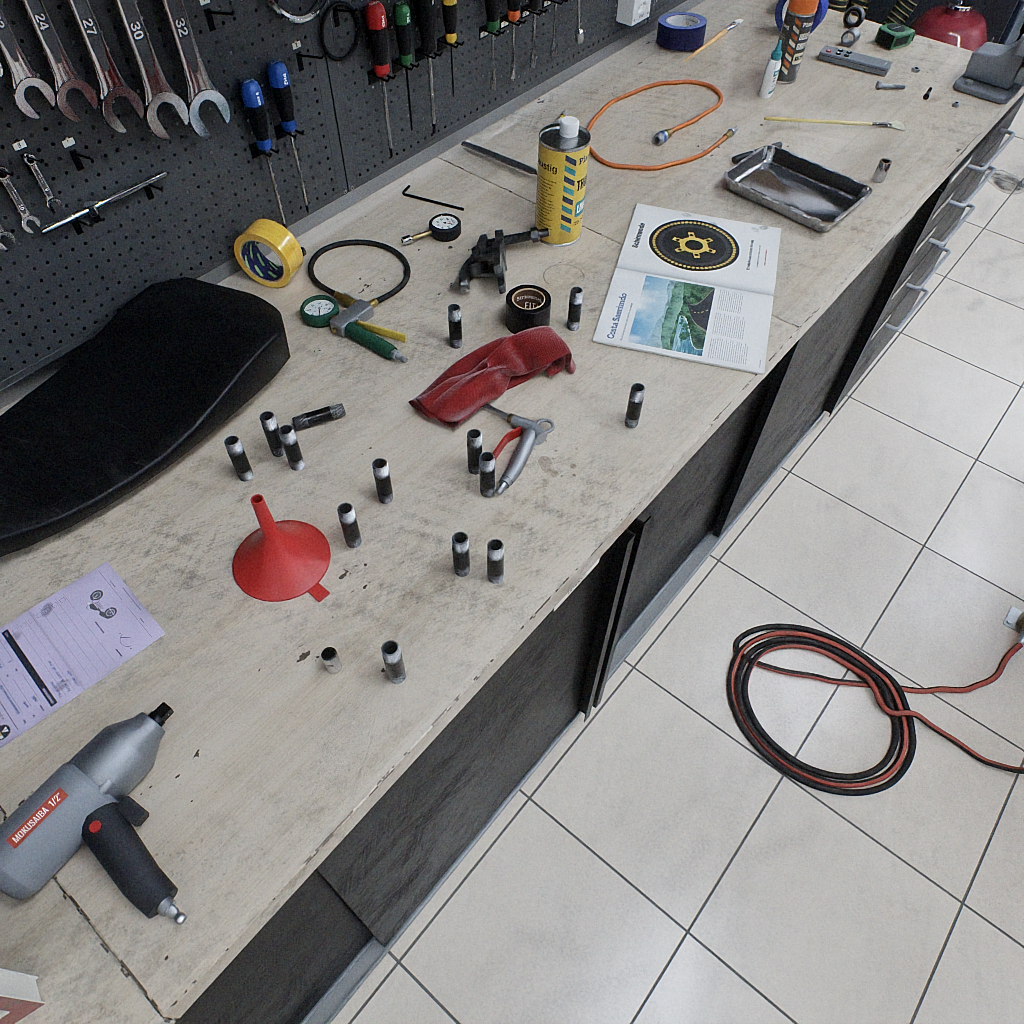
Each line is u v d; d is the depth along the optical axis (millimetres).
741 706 1803
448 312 1197
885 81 1837
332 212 1463
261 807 817
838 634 1936
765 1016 1450
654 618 1833
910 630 1945
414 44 1399
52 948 736
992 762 1721
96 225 1119
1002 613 1978
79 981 720
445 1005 1454
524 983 1477
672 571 1867
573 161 1292
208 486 1075
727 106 1752
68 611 951
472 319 1296
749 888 1582
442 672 912
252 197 1301
